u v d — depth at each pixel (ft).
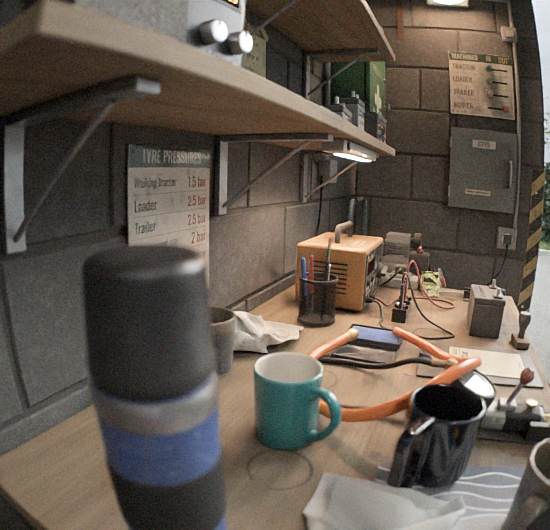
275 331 2.629
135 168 1.788
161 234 2.034
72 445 1.309
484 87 4.654
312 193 3.759
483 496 1.074
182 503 0.666
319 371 1.487
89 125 0.942
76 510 0.979
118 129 1.661
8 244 1.184
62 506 0.979
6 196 1.149
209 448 0.704
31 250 1.344
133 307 0.579
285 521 1.055
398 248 4.920
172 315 0.606
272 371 1.585
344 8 2.344
